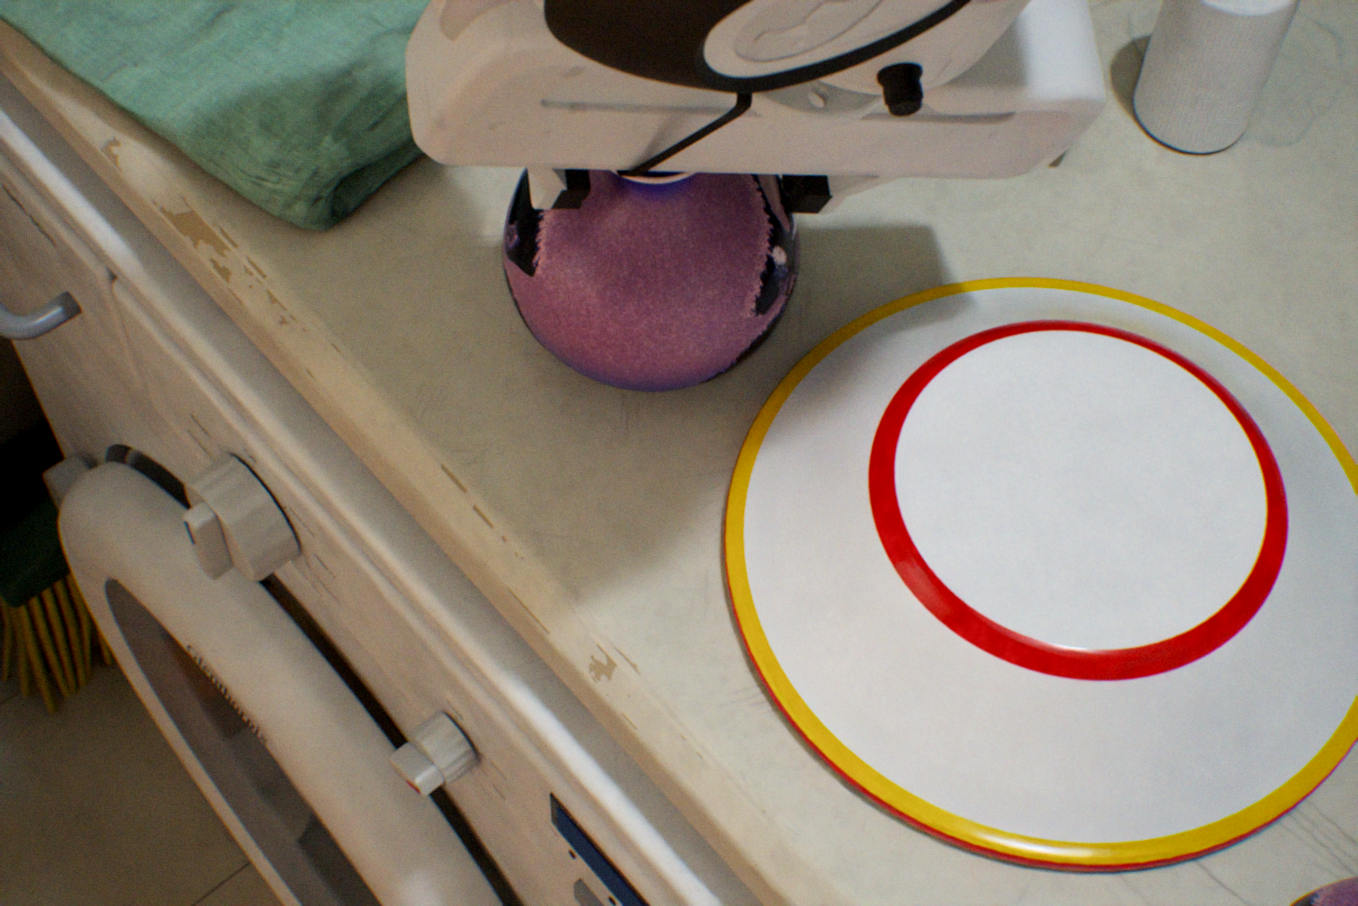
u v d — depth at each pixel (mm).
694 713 664
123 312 848
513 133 583
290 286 745
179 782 1597
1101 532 646
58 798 1588
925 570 638
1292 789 648
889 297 750
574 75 555
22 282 1022
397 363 730
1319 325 749
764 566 678
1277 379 726
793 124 570
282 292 745
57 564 1522
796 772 655
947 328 707
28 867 1561
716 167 620
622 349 674
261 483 831
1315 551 665
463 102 562
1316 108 801
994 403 669
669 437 717
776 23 409
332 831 938
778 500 686
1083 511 649
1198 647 629
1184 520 649
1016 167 647
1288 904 638
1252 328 747
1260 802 644
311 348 738
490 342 735
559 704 724
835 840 644
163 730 1274
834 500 667
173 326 806
